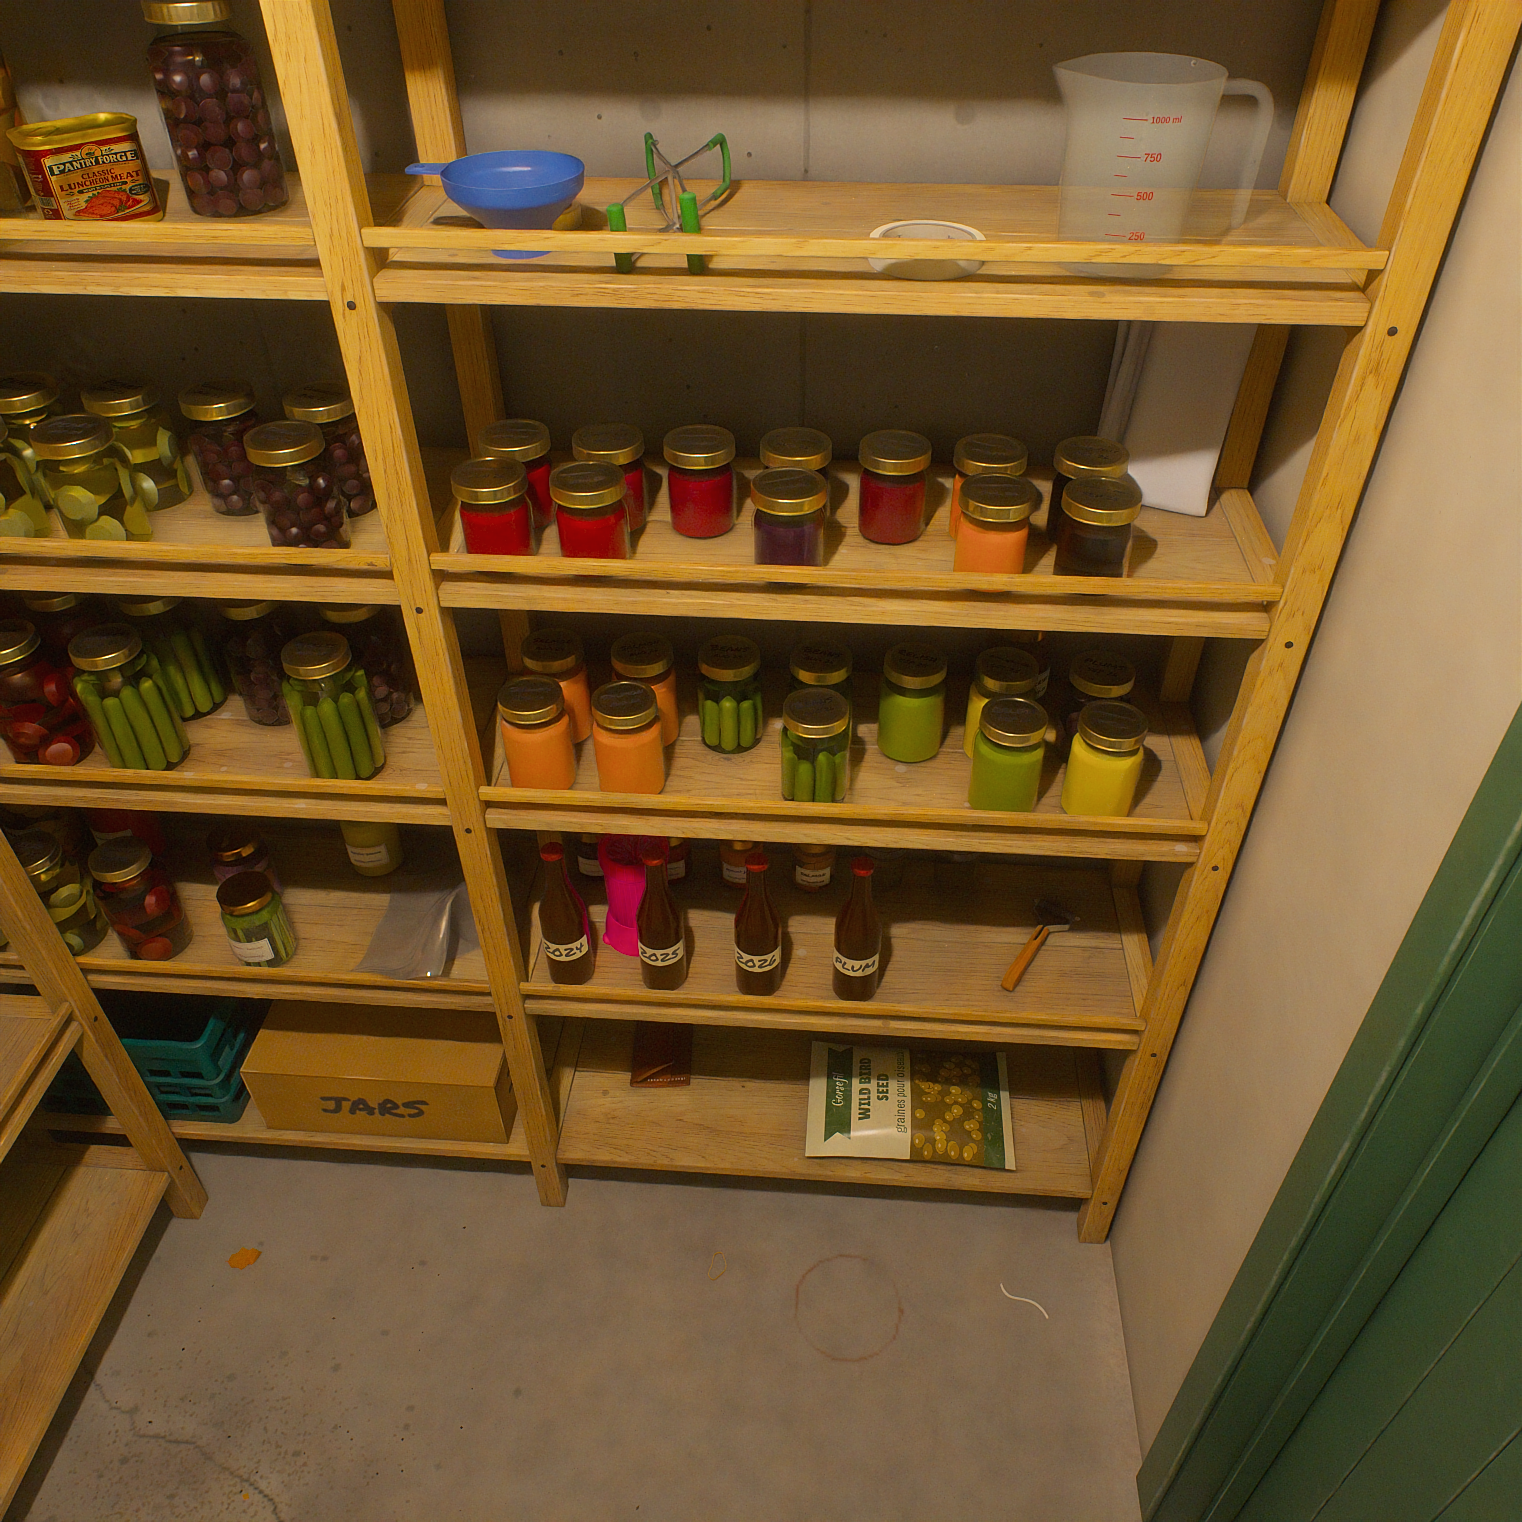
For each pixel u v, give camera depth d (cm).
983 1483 162.4
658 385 137.5
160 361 140.1
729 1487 162.1
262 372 140.1
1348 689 108.6
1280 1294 117.9
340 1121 184.9
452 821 139.2
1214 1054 141.5
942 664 139.3
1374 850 101.8
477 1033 183.3
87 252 105.6
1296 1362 126.1
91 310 136.8
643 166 122.8
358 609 140.4
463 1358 175.0
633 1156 184.1
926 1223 190.6
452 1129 184.1
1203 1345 136.8
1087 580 113.3
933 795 141.4
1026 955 164.3
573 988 157.9
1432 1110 97.3
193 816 188.0
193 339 138.1
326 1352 175.7
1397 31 104.7
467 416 137.2
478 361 132.9
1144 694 156.1
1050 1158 183.6
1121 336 127.0
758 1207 192.8
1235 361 120.8
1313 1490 128.7
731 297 99.0
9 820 175.0
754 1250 187.3
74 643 135.3
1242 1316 124.7
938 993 162.2
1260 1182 124.7
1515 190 84.4
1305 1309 119.0
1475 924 84.3
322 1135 186.9
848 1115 183.6
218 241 98.8
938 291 97.7
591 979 164.1
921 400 136.4
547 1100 177.6
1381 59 107.7
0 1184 180.8
